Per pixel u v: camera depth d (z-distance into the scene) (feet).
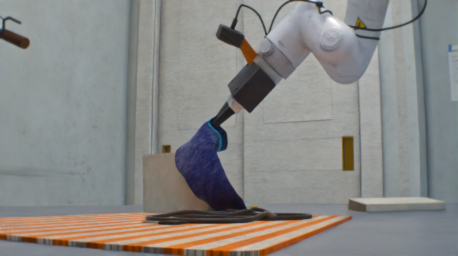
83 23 7.039
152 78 7.797
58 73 6.539
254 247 1.038
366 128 6.313
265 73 2.817
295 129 6.790
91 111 7.147
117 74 7.757
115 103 7.682
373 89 6.326
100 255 0.978
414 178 6.050
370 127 6.293
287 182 6.758
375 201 3.300
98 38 7.349
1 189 5.557
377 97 6.294
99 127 7.300
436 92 8.267
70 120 6.727
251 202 6.941
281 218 2.062
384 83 6.331
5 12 5.698
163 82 7.884
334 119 6.580
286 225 1.754
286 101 6.878
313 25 2.689
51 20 6.434
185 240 1.189
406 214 2.710
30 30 6.080
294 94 6.841
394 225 1.842
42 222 1.714
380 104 6.277
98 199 7.192
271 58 2.786
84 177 6.937
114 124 7.636
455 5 8.256
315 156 6.635
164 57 7.927
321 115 6.653
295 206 4.873
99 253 1.010
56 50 6.514
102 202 7.272
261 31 7.150
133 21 8.094
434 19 8.393
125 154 7.861
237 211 2.336
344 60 2.590
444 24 8.311
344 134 6.503
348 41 2.563
